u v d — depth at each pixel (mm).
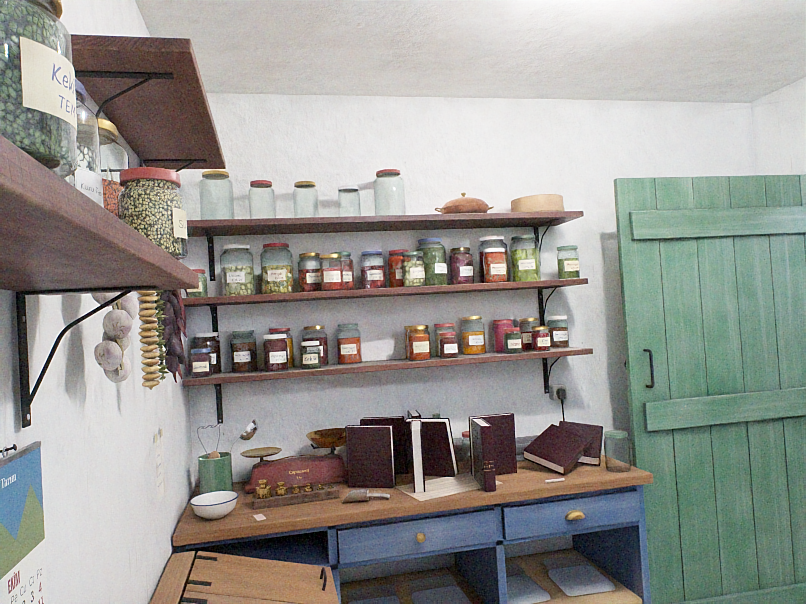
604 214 2772
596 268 2753
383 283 2423
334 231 2469
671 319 2346
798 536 2411
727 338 2386
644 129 2831
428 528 1986
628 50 2261
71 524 966
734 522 2364
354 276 2520
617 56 2310
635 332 2317
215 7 1783
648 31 2114
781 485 2406
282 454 2433
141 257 530
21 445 799
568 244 2728
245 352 2298
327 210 2507
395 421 2345
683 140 2874
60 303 974
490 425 2052
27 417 792
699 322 2366
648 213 2319
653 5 1931
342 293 2250
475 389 2612
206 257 2397
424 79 2419
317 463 2268
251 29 1928
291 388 2449
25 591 735
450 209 2416
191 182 2396
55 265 539
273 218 2207
